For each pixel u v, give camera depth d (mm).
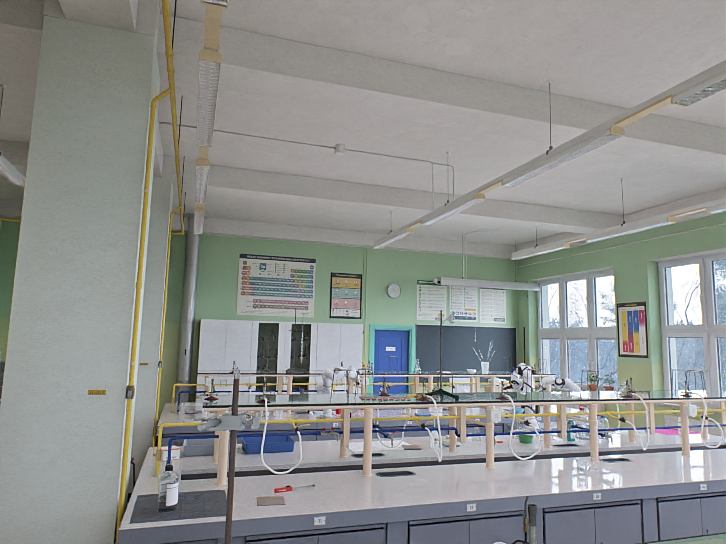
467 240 10714
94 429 2834
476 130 4483
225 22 3476
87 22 3061
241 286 9437
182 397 8646
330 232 9872
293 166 6355
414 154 5850
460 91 4061
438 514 2918
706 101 4430
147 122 3109
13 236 8396
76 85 3007
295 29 3536
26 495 2701
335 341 9512
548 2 3195
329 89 3809
